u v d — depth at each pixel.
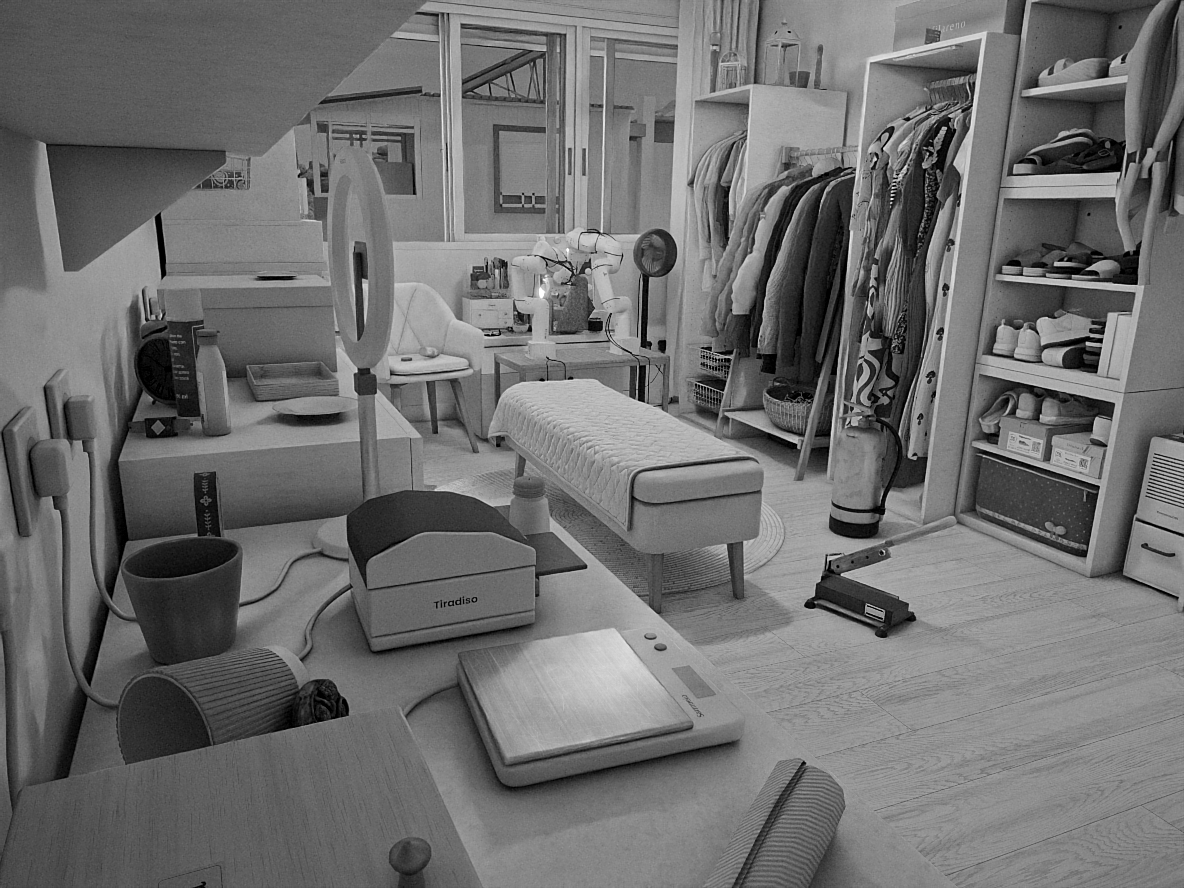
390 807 0.435
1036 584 2.860
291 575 1.018
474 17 4.513
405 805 0.437
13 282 0.706
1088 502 2.933
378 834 0.416
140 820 0.423
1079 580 2.898
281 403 1.381
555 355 4.177
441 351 4.431
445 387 4.948
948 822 1.727
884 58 3.362
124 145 0.823
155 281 2.363
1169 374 2.811
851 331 3.650
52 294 0.868
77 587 0.849
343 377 1.690
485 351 4.401
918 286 3.357
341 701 0.680
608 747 0.664
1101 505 2.854
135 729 0.643
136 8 0.250
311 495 1.224
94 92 0.438
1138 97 2.462
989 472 3.293
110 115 0.549
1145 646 2.455
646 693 0.726
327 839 0.412
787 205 3.919
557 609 0.942
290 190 2.707
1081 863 1.622
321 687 0.662
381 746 0.484
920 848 1.654
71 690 0.775
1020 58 2.982
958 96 3.646
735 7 4.906
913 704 2.143
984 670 2.310
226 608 0.821
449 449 4.363
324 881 0.387
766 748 0.702
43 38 0.297
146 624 0.797
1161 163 2.438
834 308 3.670
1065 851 1.652
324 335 1.714
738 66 4.529
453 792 0.643
